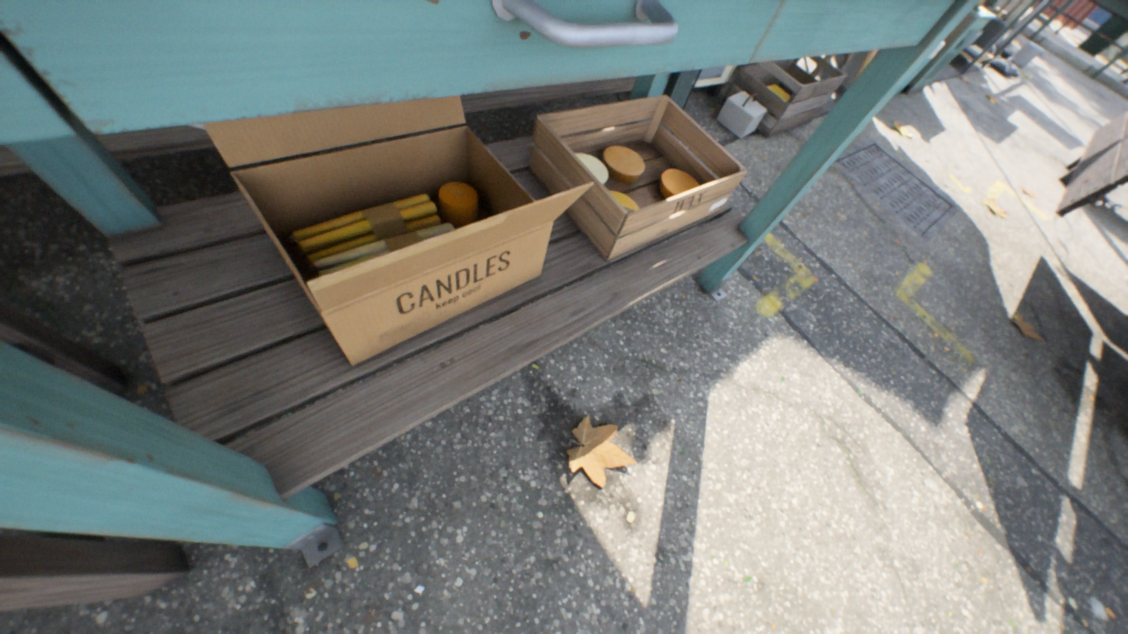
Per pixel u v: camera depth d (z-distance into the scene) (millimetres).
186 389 470
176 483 282
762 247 1336
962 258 1727
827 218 1567
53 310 657
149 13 118
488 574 641
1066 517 1086
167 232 561
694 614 697
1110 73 6721
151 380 646
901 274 1507
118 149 606
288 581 568
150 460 259
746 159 1628
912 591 840
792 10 325
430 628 586
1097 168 1274
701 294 1129
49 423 198
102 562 421
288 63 147
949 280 1591
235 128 467
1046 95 4465
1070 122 4045
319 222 609
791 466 915
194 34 127
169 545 532
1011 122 3304
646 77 988
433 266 479
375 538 623
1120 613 969
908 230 1717
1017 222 2144
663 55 269
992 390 1291
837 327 1229
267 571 567
